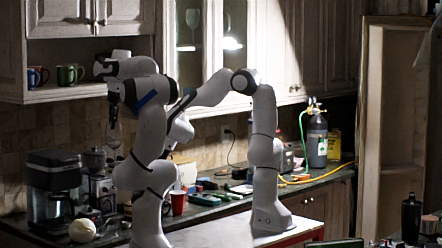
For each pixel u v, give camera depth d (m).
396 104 4.375
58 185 2.969
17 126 3.297
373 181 4.303
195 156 4.262
